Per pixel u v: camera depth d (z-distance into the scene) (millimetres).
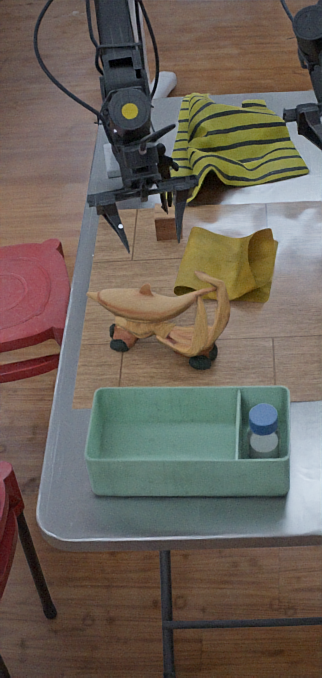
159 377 1476
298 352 1487
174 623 1882
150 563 2130
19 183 3187
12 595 2099
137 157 1425
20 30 3982
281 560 2105
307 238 1673
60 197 3109
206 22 3874
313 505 1289
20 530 1842
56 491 1344
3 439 2420
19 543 2196
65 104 3513
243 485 1290
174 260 1663
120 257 1681
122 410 1394
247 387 1346
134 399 1377
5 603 2085
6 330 1996
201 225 1723
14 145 3352
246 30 3798
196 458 1358
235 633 1989
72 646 1999
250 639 1975
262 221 1716
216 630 1998
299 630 1978
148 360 1503
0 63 3791
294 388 1436
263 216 1726
